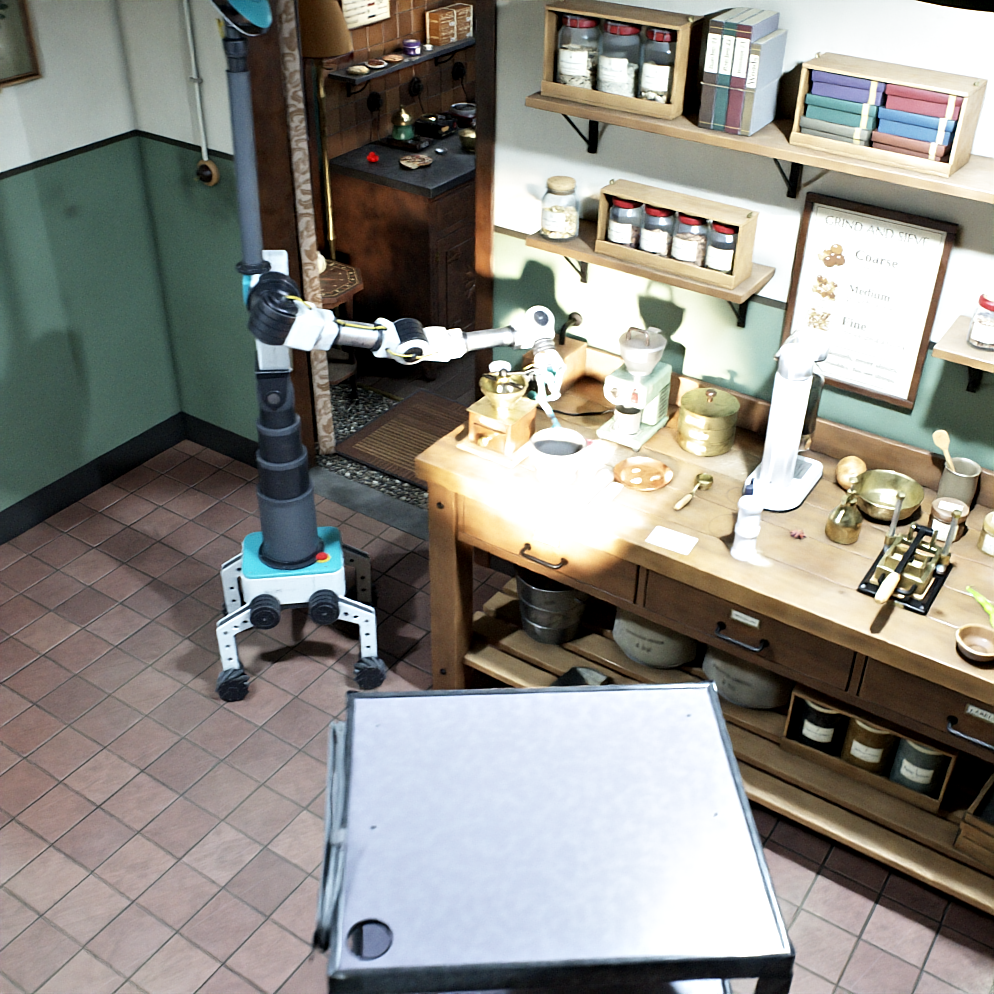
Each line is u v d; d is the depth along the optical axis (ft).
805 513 9.460
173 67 12.557
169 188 13.501
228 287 13.736
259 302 9.253
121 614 12.692
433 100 17.690
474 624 11.679
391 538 13.915
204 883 9.855
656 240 9.544
